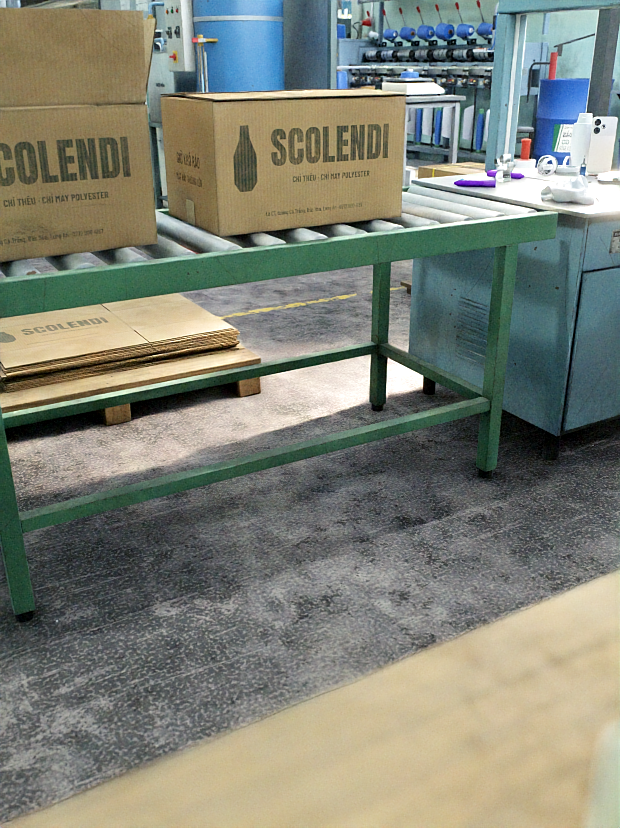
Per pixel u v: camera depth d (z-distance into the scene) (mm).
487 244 1883
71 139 1471
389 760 311
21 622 1627
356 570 1784
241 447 2355
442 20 8219
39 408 2048
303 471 2215
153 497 1678
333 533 1924
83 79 1438
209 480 1733
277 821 287
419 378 2854
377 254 1739
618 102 6604
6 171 1434
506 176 2385
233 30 4414
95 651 1546
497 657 364
